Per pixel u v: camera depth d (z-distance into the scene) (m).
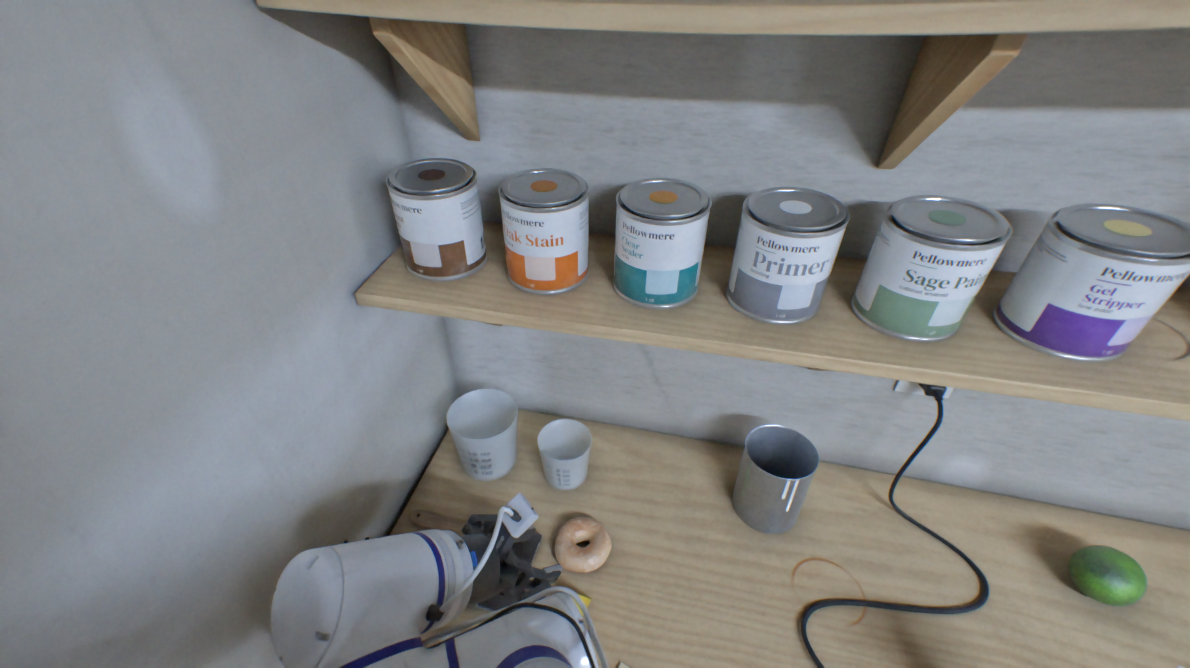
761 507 0.872
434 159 0.738
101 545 0.471
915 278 0.597
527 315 0.679
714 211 0.777
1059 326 0.599
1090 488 0.920
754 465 0.841
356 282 0.739
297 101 0.602
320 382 0.696
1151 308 0.571
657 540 0.893
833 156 0.703
